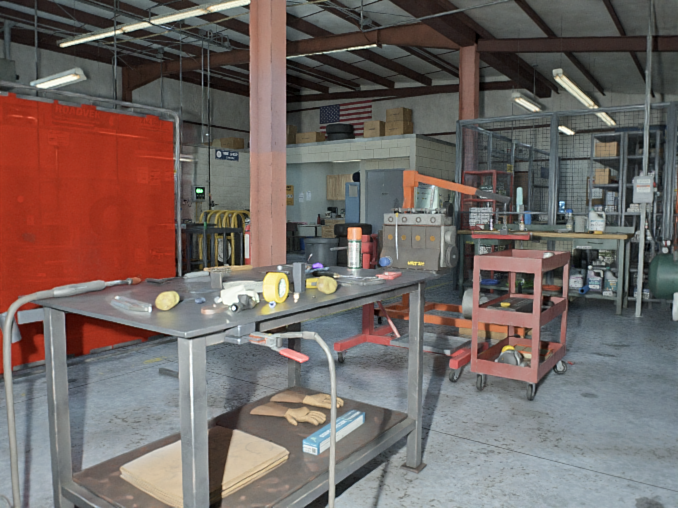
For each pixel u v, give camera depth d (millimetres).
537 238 6946
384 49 11673
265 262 5061
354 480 2293
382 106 15515
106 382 3565
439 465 2430
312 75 14046
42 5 9463
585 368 3926
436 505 2095
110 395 3316
